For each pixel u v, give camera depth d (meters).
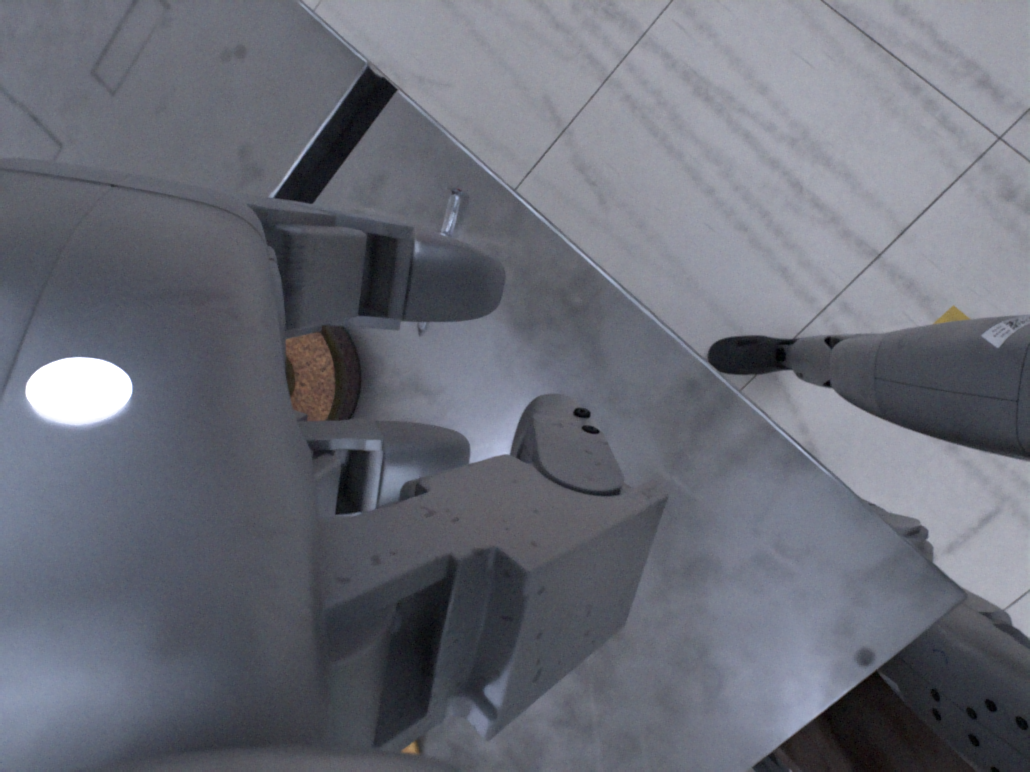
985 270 0.886
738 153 0.951
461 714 0.065
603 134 0.997
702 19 0.948
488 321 0.299
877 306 0.923
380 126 0.304
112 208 0.050
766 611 0.280
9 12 0.352
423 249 0.125
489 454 0.305
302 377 0.300
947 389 0.362
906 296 0.913
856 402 0.483
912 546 0.264
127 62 0.336
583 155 1.007
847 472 0.952
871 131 0.906
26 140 0.356
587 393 0.291
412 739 0.061
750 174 0.950
